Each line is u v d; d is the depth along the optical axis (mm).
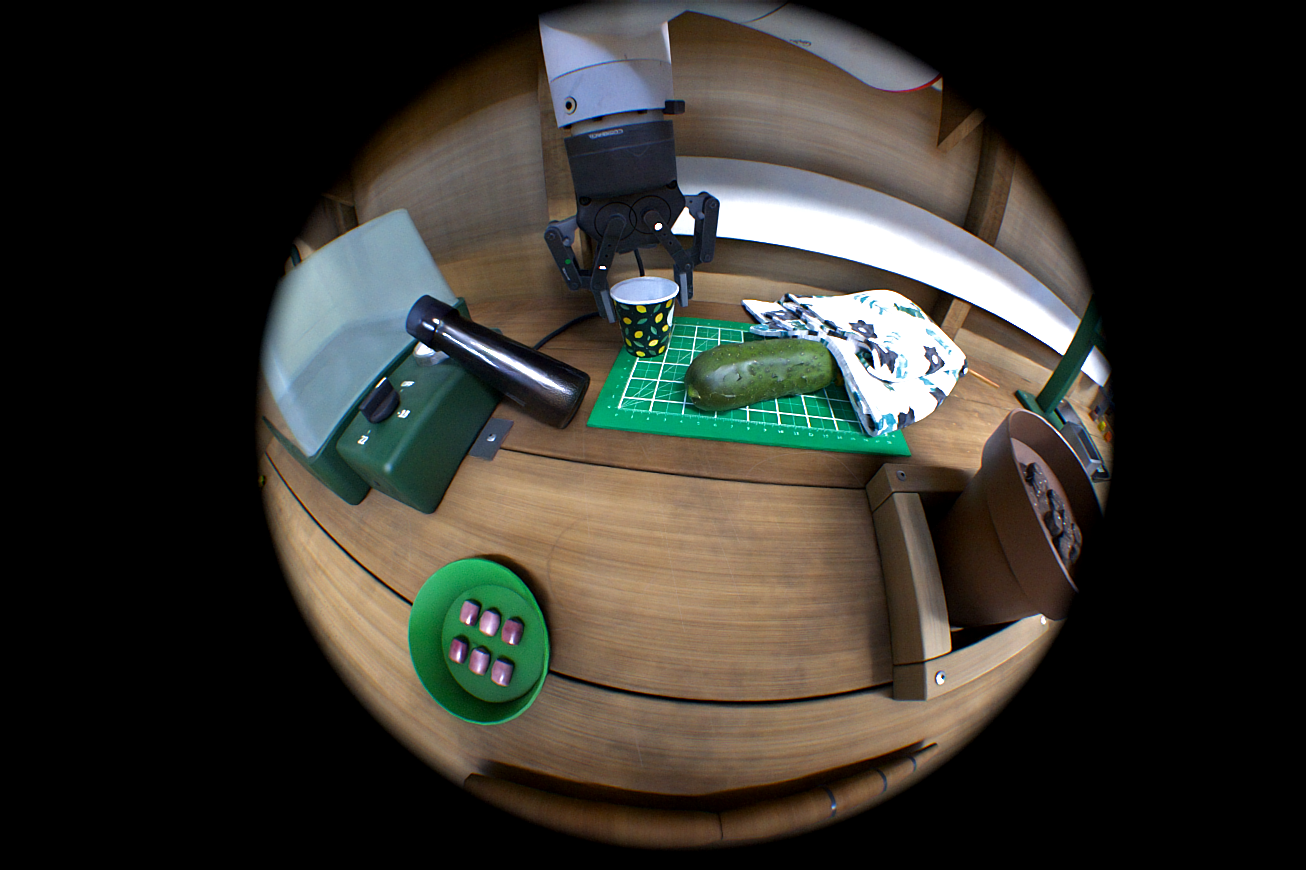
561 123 112
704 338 308
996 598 74
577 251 349
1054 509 74
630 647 122
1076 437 165
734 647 123
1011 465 77
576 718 91
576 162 135
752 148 260
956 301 307
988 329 350
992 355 382
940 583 109
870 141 216
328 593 89
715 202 189
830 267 360
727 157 273
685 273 240
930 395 236
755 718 95
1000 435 93
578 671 110
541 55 139
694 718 96
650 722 94
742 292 412
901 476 159
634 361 276
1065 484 82
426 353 185
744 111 224
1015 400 282
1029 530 59
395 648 89
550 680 104
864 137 214
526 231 358
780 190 264
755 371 206
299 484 141
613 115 110
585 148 124
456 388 177
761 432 219
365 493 155
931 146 187
